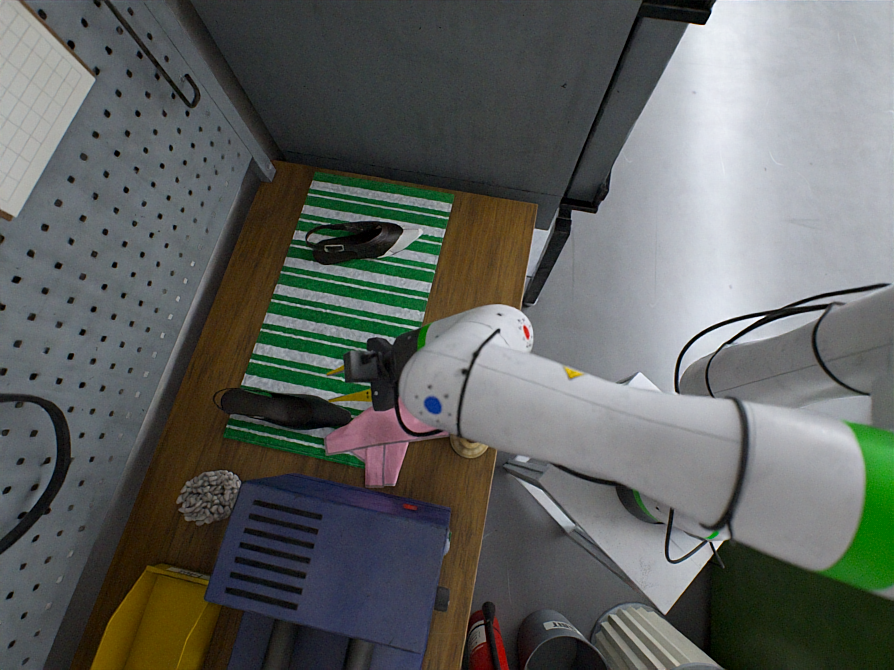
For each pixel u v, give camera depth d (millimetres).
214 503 756
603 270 1839
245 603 583
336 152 1052
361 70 795
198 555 791
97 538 810
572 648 1428
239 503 621
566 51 676
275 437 848
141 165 661
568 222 1212
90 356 637
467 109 833
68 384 611
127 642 732
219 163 835
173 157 720
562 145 873
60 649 775
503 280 946
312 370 887
